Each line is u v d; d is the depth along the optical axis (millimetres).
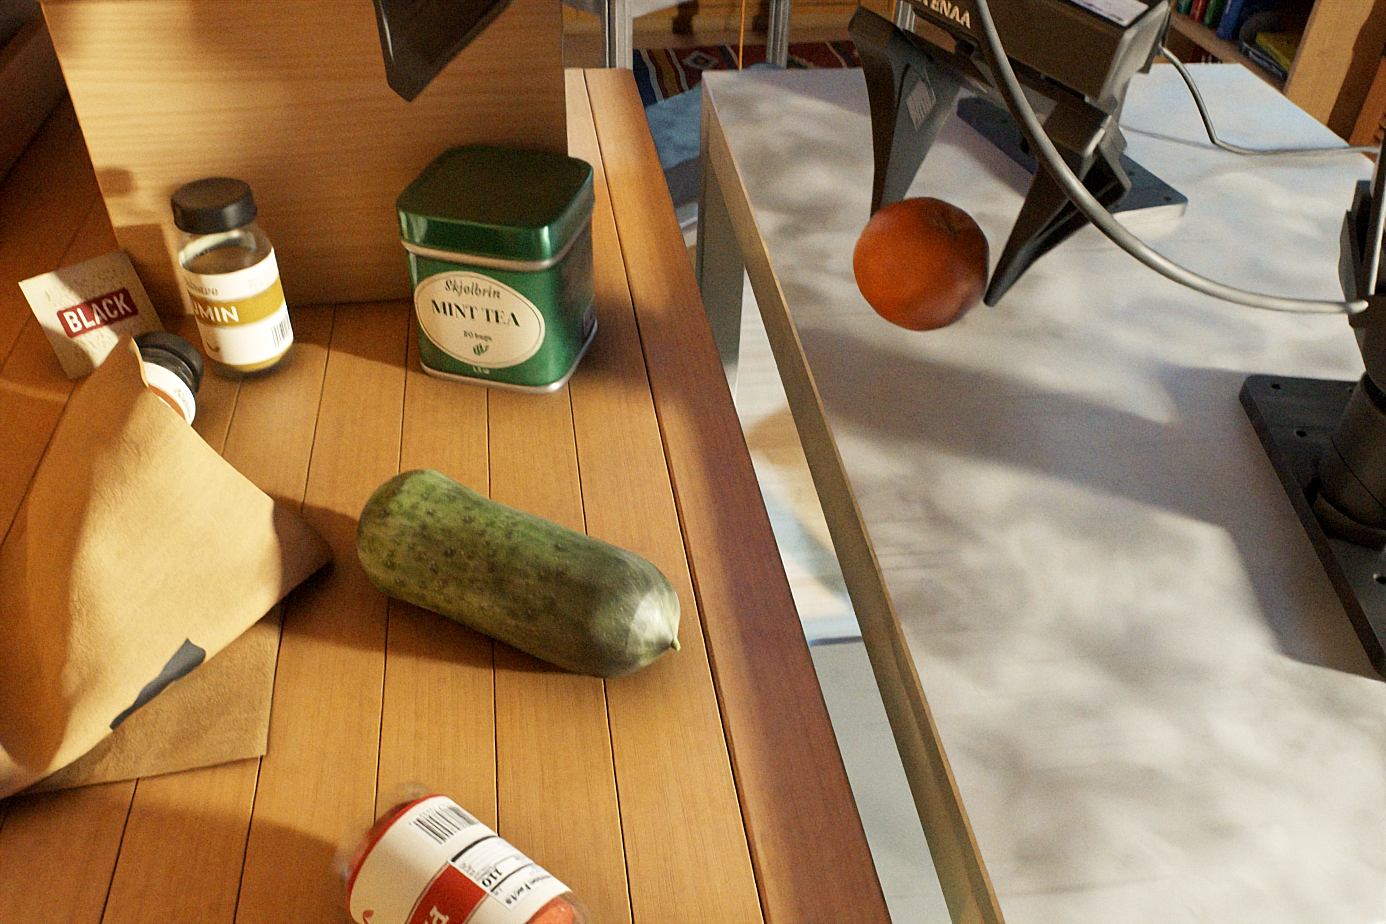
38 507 438
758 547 511
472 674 450
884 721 1154
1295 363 610
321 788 408
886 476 527
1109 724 419
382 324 646
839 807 407
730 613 480
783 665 458
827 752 426
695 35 3662
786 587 492
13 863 381
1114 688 432
